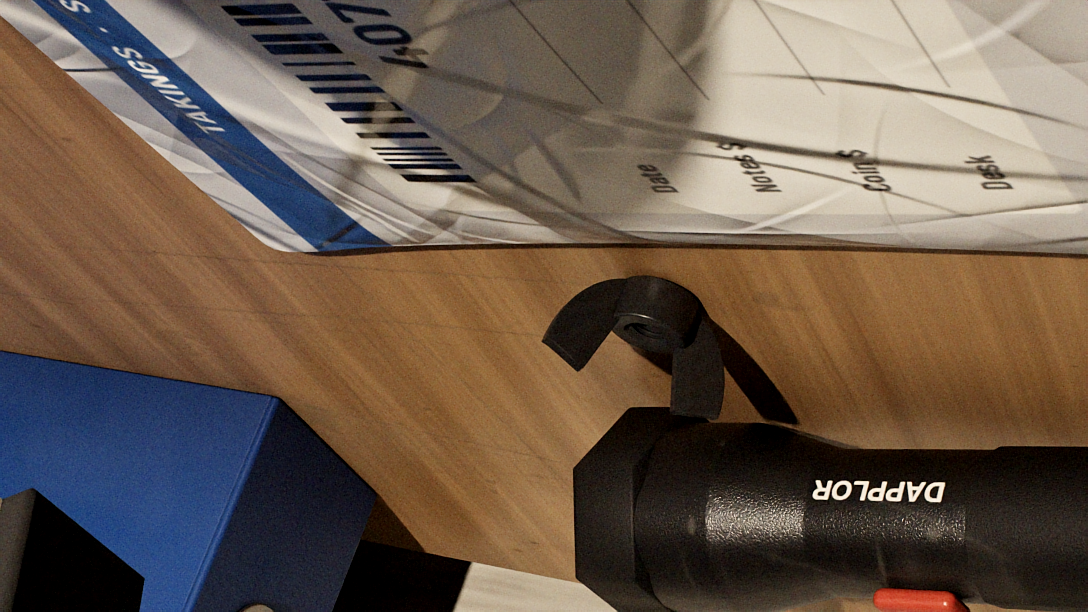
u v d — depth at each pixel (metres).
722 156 0.350
